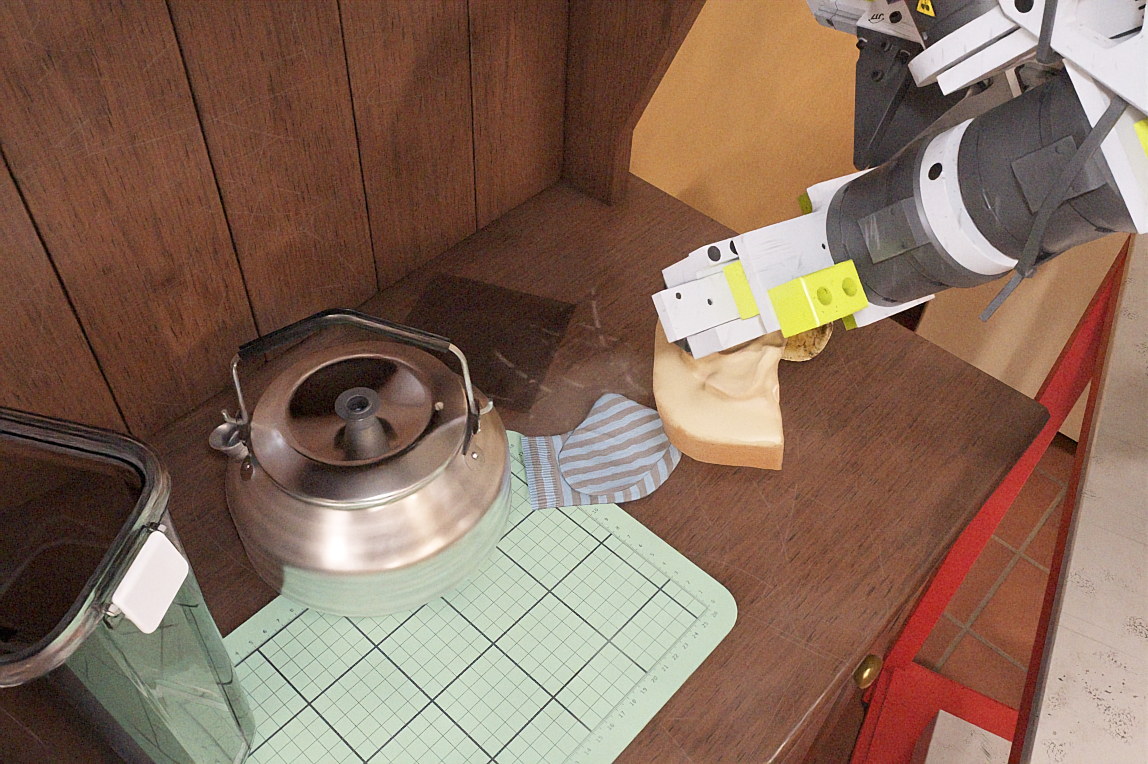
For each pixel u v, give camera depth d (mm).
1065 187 311
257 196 663
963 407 758
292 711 574
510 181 868
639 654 607
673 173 1155
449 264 842
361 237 761
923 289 396
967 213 362
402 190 768
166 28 550
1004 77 468
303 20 616
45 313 588
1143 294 800
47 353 604
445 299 814
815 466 714
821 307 375
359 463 575
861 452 724
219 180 633
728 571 653
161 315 655
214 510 668
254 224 674
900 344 801
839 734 1513
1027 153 329
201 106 594
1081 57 287
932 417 750
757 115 1240
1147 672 578
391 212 772
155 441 704
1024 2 295
